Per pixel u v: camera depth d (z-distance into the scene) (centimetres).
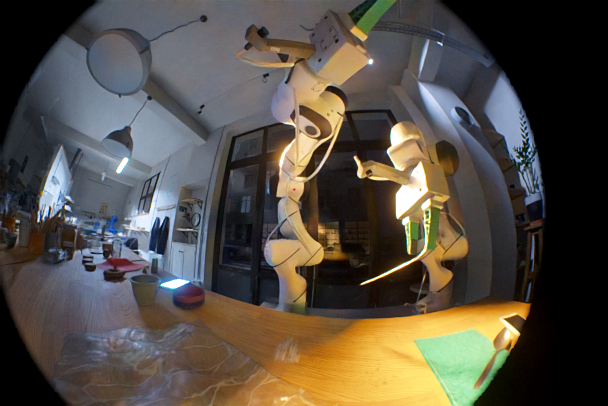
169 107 161.2
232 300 43.0
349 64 10.8
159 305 28.3
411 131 19.2
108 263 42.9
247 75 141.8
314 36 11.5
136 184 448.4
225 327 26.1
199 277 180.1
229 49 100.5
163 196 281.6
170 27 51.1
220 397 8.4
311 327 27.6
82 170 275.4
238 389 10.2
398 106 112.8
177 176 271.3
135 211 401.6
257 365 15.4
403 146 17.3
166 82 129.0
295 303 44.4
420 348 10.2
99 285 23.5
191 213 263.8
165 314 25.1
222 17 57.1
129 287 31.7
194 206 264.5
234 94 174.1
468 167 46.4
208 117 218.8
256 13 56.5
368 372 10.7
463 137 44.5
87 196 311.9
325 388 9.9
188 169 256.3
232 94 173.8
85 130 141.1
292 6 46.4
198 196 266.1
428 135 84.7
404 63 69.3
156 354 11.3
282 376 13.1
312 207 157.0
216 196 211.9
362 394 7.2
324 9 43.6
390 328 20.2
